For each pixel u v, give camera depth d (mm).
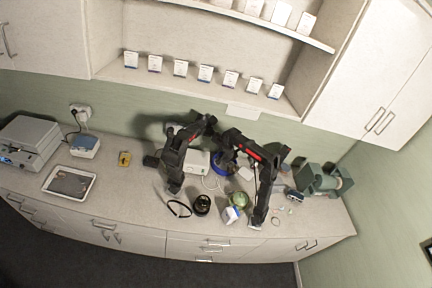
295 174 1339
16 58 514
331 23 587
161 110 1071
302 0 652
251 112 1073
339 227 1046
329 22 599
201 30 762
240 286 1372
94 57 584
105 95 993
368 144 1117
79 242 1293
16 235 1109
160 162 1123
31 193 726
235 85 820
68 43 506
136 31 754
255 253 1211
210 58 853
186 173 1112
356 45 505
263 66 874
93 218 840
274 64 864
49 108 1039
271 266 1558
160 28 751
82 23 468
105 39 623
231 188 1109
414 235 666
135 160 1083
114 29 668
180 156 683
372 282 804
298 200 1106
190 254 1227
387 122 721
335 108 683
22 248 1063
